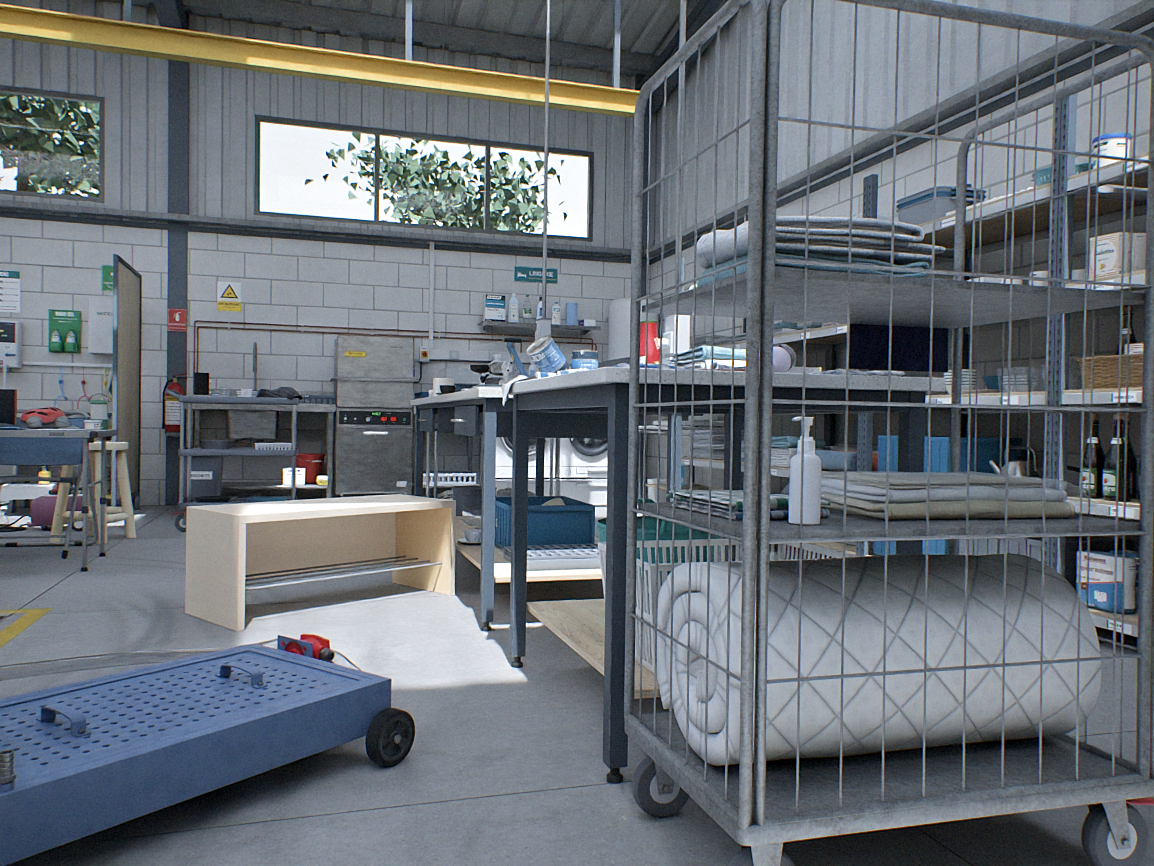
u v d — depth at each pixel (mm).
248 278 8018
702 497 1600
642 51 8688
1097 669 1614
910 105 5338
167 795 1636
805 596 1527
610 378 1889
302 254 8145
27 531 5995
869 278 1401
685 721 1650
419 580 4148
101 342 7550
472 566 4797
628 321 8555
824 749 1517
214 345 7945
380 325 8353
